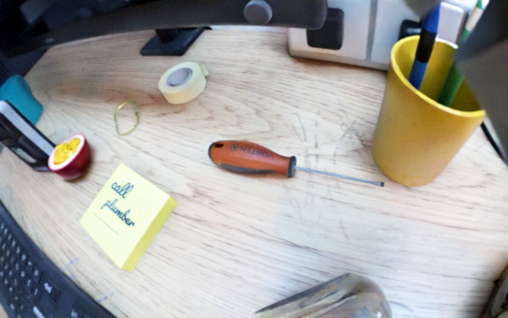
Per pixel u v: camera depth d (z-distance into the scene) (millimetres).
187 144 251
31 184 274
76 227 221
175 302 168
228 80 293
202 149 244
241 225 195
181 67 297
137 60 374
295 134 232
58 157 231
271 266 173
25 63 573
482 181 164
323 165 209
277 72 285
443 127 115
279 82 275
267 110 255
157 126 275
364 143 213
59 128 327
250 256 180
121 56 399
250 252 181
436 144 128
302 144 225
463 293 123
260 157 197
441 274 138
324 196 194
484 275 123
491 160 171
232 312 158
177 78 301
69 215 231
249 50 320
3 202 271
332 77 264
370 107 233
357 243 168
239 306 160
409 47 146
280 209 196
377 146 187
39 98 416
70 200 243
